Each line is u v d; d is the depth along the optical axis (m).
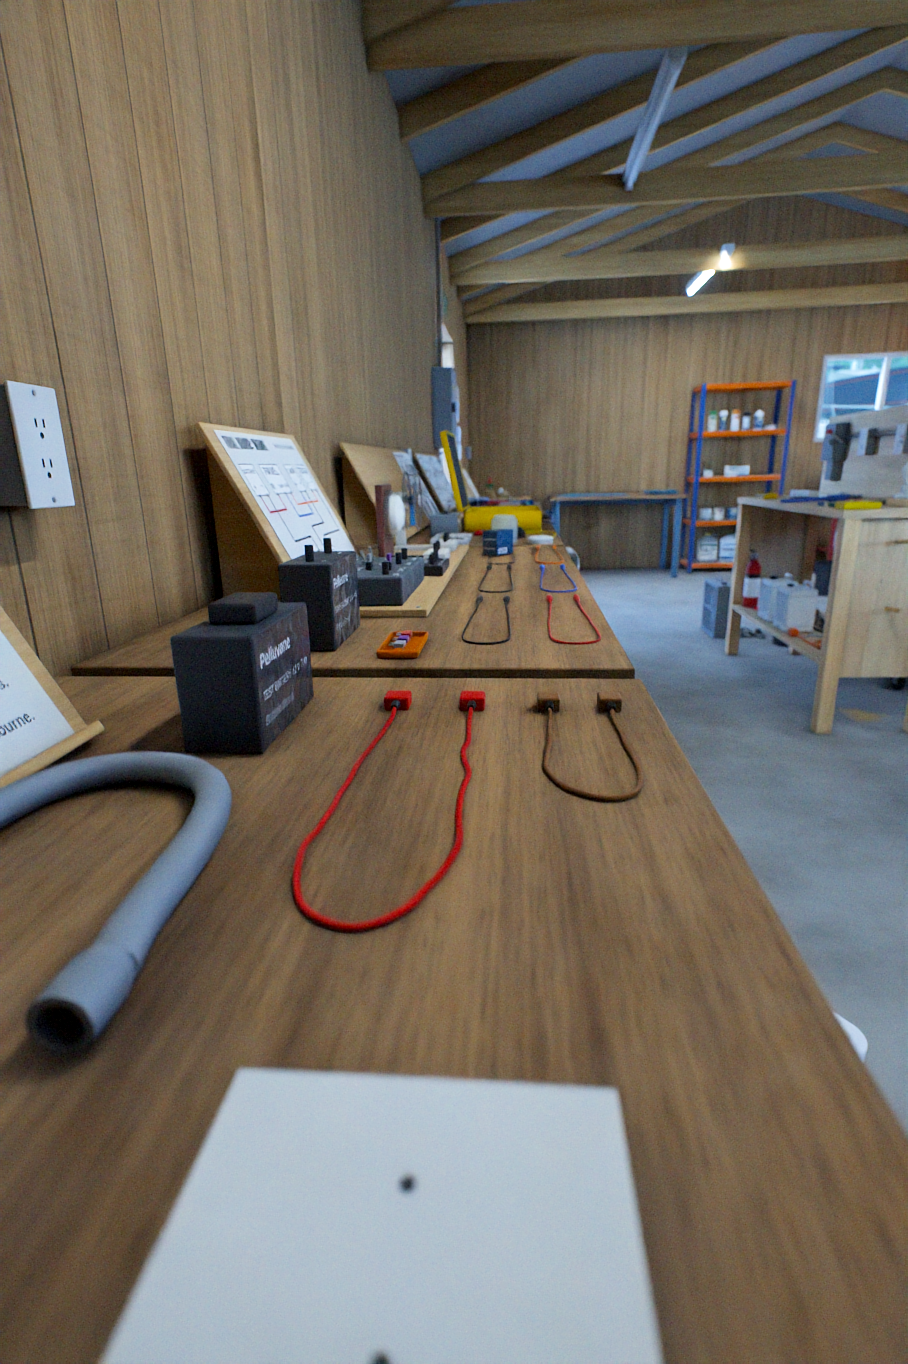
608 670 0.802
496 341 7.471
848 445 3.739
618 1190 0.214
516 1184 0.216
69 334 0.885
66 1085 0.270
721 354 7.326
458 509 2.545
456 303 6.186
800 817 2.347
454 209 4.038
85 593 0.915
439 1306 0.186
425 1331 0.181
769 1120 0.249
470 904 0.373
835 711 3.324
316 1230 0.205
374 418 2.721
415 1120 0.237
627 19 2.475
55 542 0.856
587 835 0.440
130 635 1.019
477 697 0.665
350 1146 0.229
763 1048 0.279
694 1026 0.290
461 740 0.597
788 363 7.299
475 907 0.370
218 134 1.321
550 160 4.394
